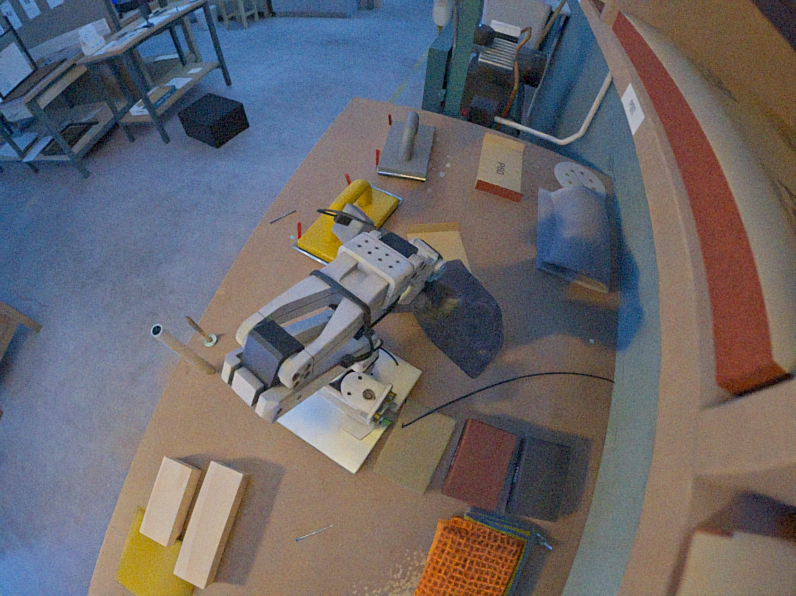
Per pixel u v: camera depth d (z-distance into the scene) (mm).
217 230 1606
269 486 413
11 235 1767
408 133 515
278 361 204
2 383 1373
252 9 2578
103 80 1782
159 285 1513
